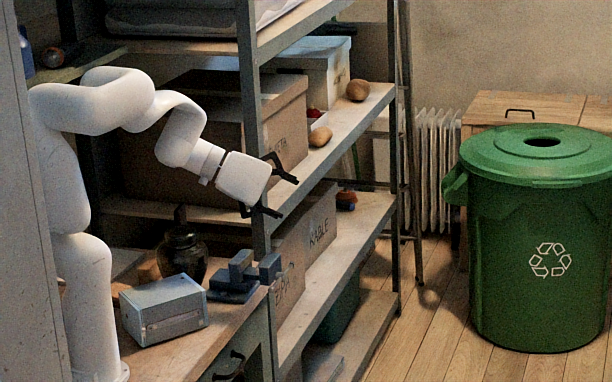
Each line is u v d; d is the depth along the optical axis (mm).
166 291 2115
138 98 1794
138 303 2070
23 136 1095
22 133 1093
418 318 3904
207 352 2057
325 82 3282
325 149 2952
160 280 2169
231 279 2241
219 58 3361
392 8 3498
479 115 4030
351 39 3625
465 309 3953
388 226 4526
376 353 3675
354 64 3709
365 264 4377
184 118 2051
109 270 1877
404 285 4172
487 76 4440
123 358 2040
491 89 4455
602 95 4198
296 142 2813
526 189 3348
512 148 3495
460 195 3579
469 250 3733
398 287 3862
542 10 4254
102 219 2719
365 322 3694
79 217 1799
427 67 4519
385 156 4403
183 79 2849
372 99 3414
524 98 4219
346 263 3218
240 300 2229
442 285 4155
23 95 1089
